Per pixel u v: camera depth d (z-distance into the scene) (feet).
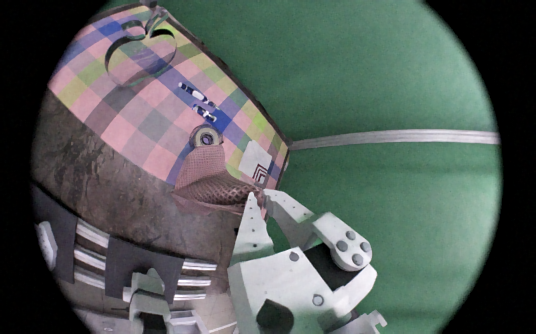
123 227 0.338
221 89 0.837
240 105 1.009
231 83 0.905
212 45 0.611
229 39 0.563
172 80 0.516
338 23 0.262
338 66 0.574
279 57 0.663
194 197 0.453
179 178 0.618
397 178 0.647
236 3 0.252
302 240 0.199
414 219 0.424
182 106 0.620
